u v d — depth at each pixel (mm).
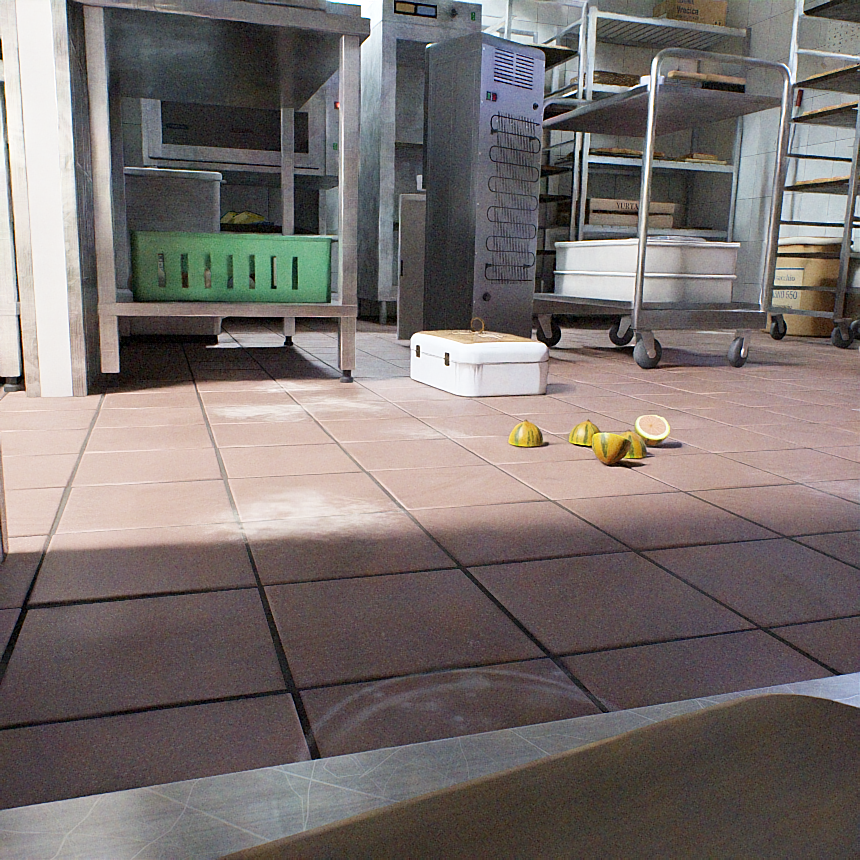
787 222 3854
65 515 981
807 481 1240
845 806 120
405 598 763
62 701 570
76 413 1626
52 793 471
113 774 490
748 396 2090
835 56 3736
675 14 4863
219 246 2063
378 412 1720
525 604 755
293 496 1085
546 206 5192
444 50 2747
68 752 510
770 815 118
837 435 1602
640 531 977
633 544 929
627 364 2750
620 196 5369
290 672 621
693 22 4784
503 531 963
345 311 2090
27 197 1716
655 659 654
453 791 122
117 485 1118
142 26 1938
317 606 740
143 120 3686
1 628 677
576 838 112
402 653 654
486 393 1961
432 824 114
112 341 1934
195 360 2532
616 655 659
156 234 2011
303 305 2055
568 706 580
